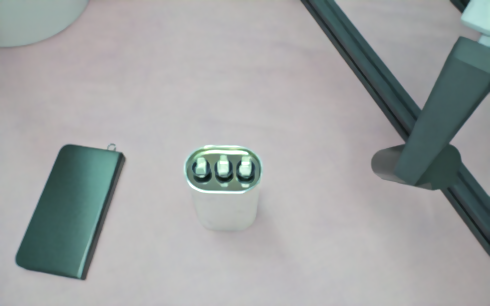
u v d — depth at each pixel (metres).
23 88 0.566
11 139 0.530
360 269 0.465
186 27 0.620
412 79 0.585
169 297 0.447
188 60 0.592
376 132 0.545
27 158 0.518
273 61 0.595
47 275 0.455
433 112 0.262
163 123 0.545
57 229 0.461
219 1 0.645
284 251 0.472
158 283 0.454
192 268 0.462
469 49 0.236
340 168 0.520
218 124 0.546
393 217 0.493
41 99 0.558
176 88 0.570
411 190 0.509
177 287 0.452
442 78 0.250
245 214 0.431
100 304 0.443
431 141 0.271
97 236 0.466
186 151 0.527
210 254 0.469
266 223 0.487
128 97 0.562
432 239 0.482
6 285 0.450
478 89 0.240
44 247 0.452
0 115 0.546
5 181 0.504
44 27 0.584
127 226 0.482
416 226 0.488
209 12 0.635
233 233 0.480
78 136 0.534
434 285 0.458
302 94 0.570
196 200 0.404
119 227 0.481
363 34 0.621
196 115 0.551
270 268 0.463
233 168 0.386
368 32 0.623
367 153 0.531
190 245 0.473
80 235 0.459
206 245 0.474
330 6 0.606
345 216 0.492
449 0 0.653
